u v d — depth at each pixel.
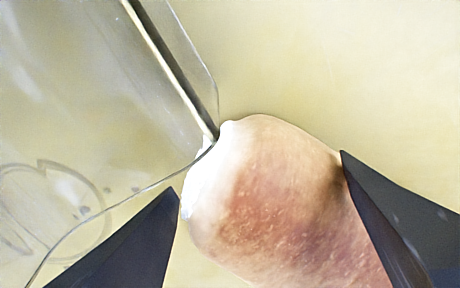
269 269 0.141
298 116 0.175
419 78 0.170
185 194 0.152
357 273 0.145
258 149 0.134
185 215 0.145
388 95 0.173
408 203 0.095
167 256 0.149
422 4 0.156
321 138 0.181
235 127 0.147
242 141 0.139
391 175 0.192
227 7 0.153
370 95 0.173
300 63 0.165
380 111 0.176
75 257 0.205
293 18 0.156
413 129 0.181
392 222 0.089
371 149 0.185
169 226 0.153
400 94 0.173
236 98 0.170
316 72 0.167
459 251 0.074
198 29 0.156
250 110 0.173
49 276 0.210
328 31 0.159
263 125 0.144
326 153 0.148
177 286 0.218
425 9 0.157
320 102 0.173
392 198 0.099
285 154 0.135
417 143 0.184
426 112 0.177
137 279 0.129
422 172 0.192
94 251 0.124
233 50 0.161
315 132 0.179
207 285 0.218
